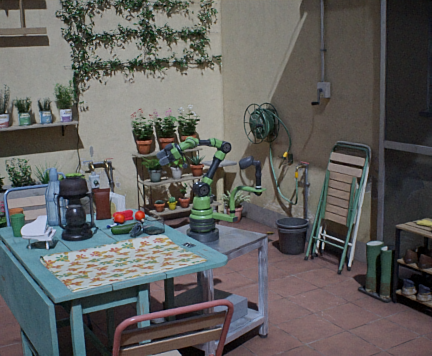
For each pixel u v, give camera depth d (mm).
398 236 3774
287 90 5196
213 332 2042
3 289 3063
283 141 5337
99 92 5477
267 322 3458
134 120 5689
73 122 5222
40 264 2608
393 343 3330
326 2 4628
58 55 5240
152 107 5759
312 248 5008
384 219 4310
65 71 5293
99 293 2325
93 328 3649
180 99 5892
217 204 5679
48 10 5135
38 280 2430
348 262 4647
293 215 5343
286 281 4311
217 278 4414
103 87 5489
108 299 2403
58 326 3366
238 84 5847
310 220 5143
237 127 5959
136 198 5823
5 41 5000
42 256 2621
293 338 3444
